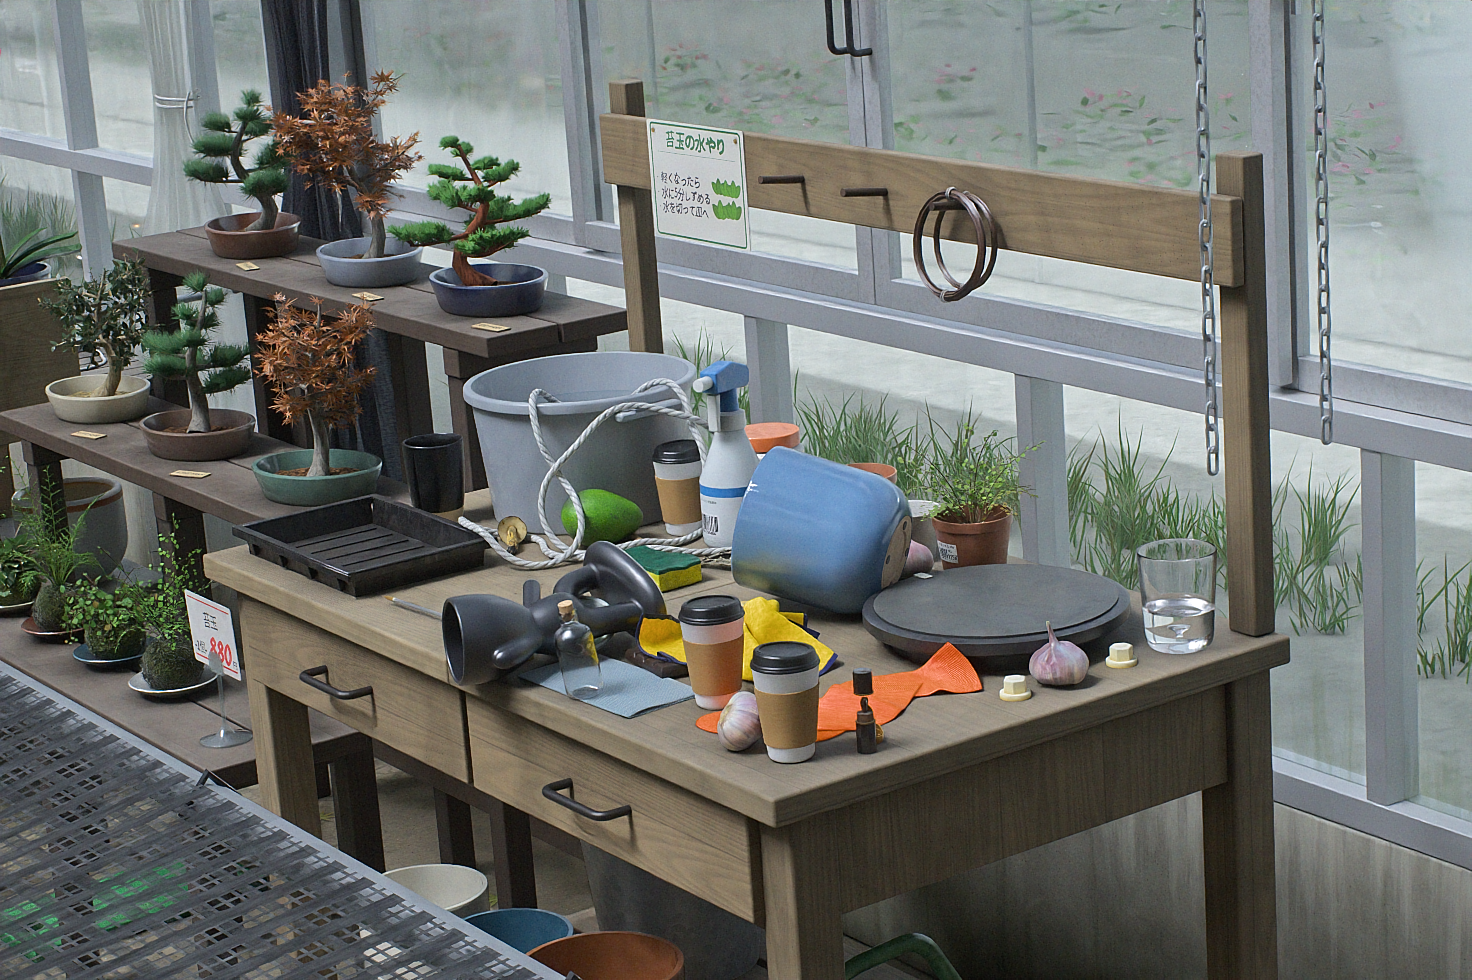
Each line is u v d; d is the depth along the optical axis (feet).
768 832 9.502
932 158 11.256
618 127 12.944
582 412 12.076
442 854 15.957
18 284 16.832
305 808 12.611
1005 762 9.909
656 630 10.659
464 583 11.741
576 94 15.343
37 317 16.880
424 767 15.773
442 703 11.039
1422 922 11.560
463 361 13.527
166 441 14.796
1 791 2.609
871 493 10.791
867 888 9.665
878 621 10.468
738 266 14.450
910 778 9.558
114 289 15.608
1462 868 11.339
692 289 14.796
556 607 10.562
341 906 2.258
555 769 10.446
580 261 15.593
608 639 10.704
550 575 11.764
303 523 12.498
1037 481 12.965
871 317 13.652
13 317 16.800
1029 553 13.085
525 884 14.199
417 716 11.225
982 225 10.903
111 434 15.492
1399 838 11.578
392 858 16.262
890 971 12.657
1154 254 10.358
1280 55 11.336
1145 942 12.947
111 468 15.025
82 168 20.618
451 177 13.746
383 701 11.432
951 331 13.200
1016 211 10.908
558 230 15.933
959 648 10.192
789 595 10.922
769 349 14.496
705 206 12.519
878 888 9.691
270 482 13.856
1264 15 11.294
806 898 9.487
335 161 14.933
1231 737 10.462
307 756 12.574
